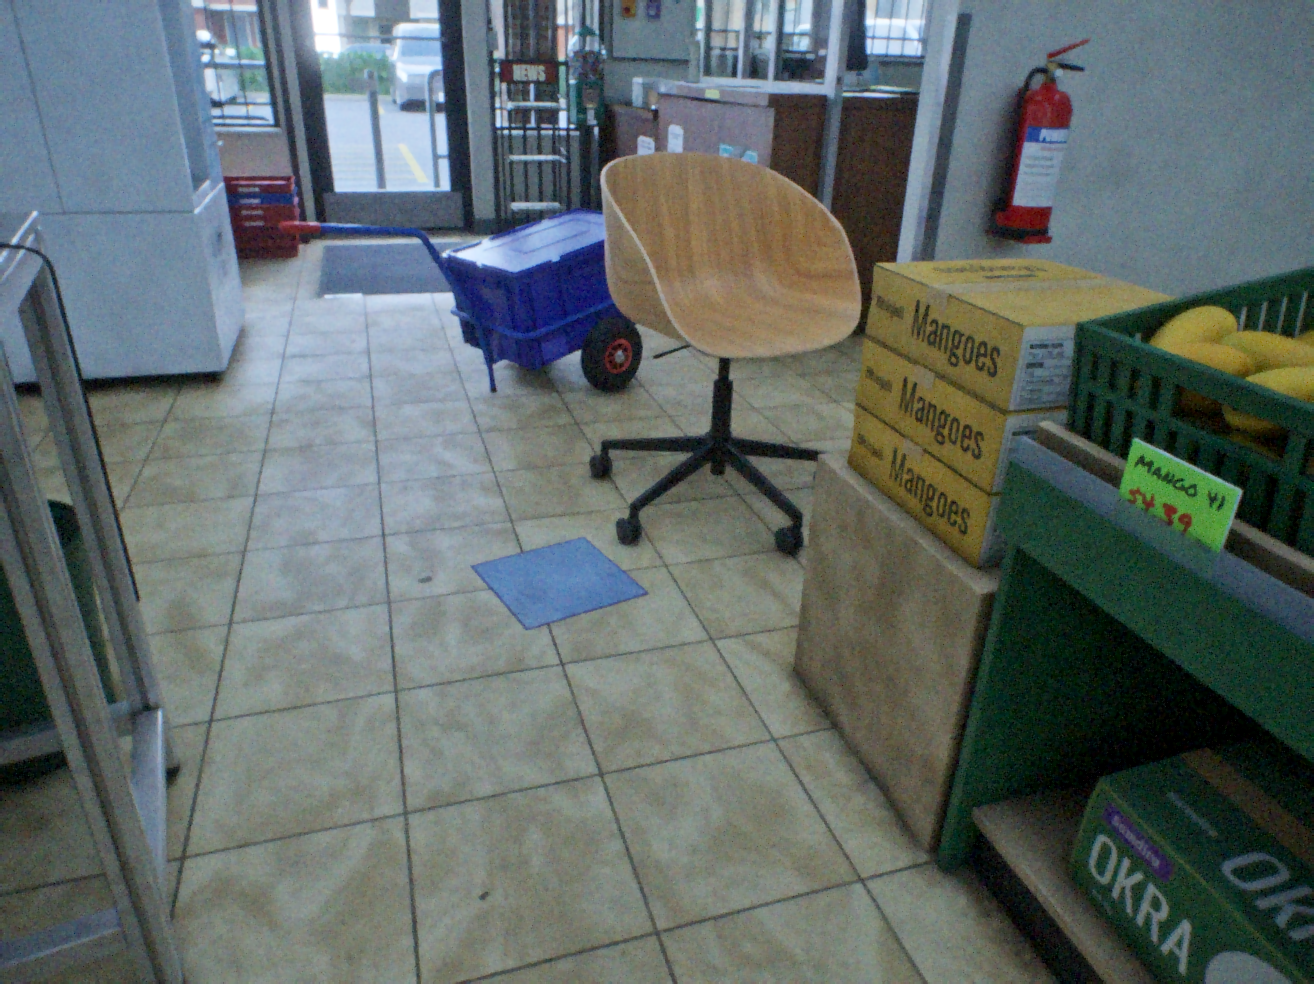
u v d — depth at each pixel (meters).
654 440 2.359
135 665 1.322
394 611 1.856
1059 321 1.061
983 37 2.379
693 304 2.282
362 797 1.391
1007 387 1.081
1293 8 2.632
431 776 1.436
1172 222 2.823
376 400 2.976
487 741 1.513
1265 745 1.131
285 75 4.946
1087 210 2.708
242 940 1.161
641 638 1.798
